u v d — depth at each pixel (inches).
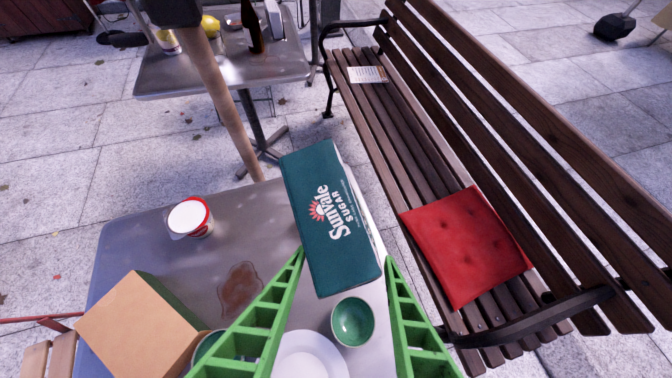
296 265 5.21
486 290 28.66
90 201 52.39
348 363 16.20
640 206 20.84
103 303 15.43
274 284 4.66
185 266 19.12
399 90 51.05
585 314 24.86
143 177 56.28
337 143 64.57
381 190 57.10
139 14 16.64
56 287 42.98
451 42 37.38
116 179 55.67
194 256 19.57
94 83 73.74
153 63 33.50
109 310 15.23
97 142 61.33
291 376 15.56
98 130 63.53
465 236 30.95
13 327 39.45
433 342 3.89
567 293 26.17
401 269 47.39
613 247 22.59
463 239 30.77
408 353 3.58
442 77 39.95
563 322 28.19
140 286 16.07
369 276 4.91
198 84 31.42
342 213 5.34
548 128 26.65
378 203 55.17
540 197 27.96
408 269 47.44
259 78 32.63
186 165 58.64
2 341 38.35
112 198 53.01
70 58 80.21
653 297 20.51
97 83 73.80
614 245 22.52
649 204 20.36
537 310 21.85
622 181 21.73
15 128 62.67
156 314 15.24
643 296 21.04
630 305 21.90
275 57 35.52
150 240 20.12
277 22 36.02
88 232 48.64
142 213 21.41
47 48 82.83
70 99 69.47
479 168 34.71
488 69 32.36
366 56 57.47
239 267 19.26
